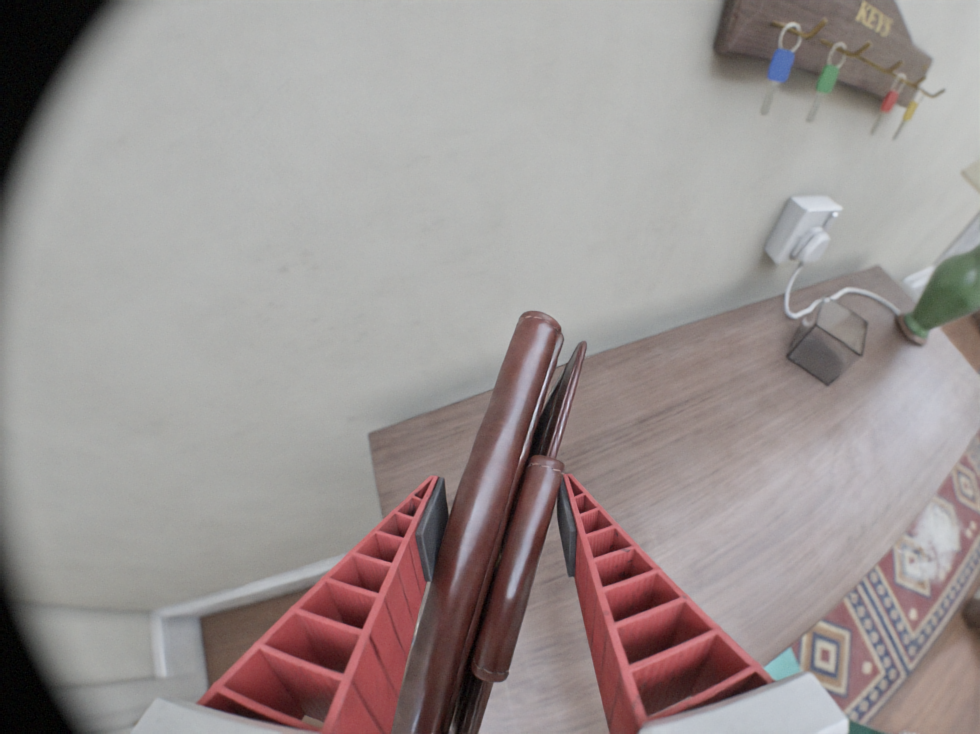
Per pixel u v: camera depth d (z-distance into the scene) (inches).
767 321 18.82
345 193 6.91
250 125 4.53
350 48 4.45
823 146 11.82
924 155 14.78
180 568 17.51
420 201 8.11
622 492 13.33
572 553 3.54
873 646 33.13
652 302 17.11
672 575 11.74
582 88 7.24
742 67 7.85
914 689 29.21
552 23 5.61
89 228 3.51
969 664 29.65
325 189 6.56
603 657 2.25
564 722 8.88
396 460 13.28
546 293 13.40
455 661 3.10
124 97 2.55
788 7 5.83
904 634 33.52
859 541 12.43
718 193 12.34
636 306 16.82
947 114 11.95
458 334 13.11
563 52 6.28
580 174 9.52
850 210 17.15
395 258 9.16
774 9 5.86
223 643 27.67
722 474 13.91
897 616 35.01
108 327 5.17
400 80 5.45
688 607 2.37
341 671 2.01
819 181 13.82
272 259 7.11
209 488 12.59
